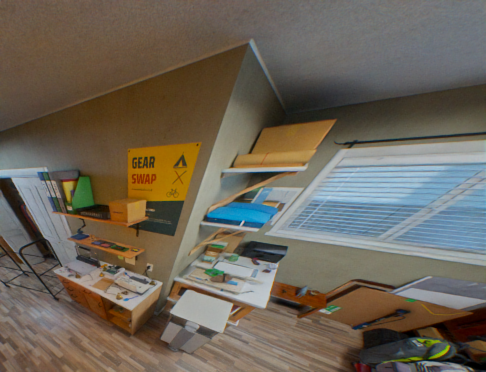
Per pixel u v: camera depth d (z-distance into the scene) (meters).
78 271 1.795
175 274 1.662
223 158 0.882
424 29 0.498
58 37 0.468
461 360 1.049
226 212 1.166
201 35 0.483
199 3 0.387
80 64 0.592
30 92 0.785
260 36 0.497
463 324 1.486
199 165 0.804
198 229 1.332
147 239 1.363
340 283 1.911
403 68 0.717
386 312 1.748
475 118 0.965
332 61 0.642
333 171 1.429
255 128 0.984
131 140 0.901
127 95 0.773
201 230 1.425
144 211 1.145
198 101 0.658
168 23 0.437
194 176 0.849
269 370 1.631
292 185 1.580
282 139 1.023
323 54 0.596
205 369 1.661
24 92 0.782
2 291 2.879
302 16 0.434
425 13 0.442
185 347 1.516
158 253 1.406
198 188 0.878
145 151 0.898
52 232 2.383
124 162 1.011
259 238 2.066
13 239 3.033
